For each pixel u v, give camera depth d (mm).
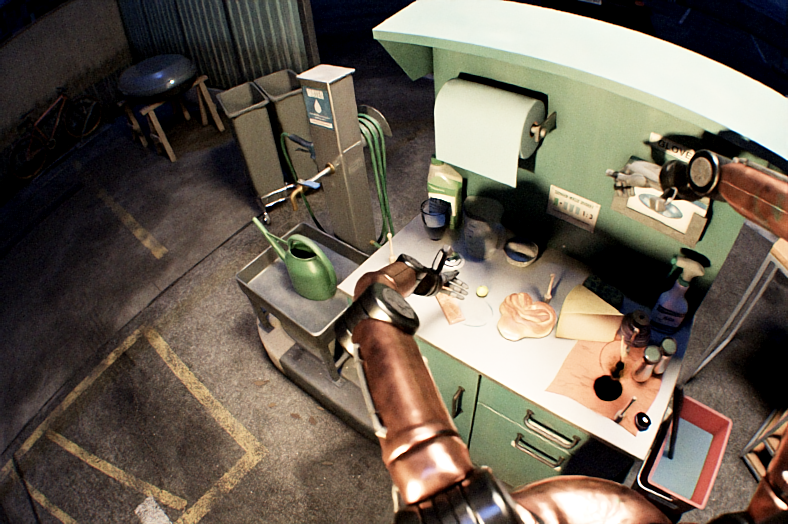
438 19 866
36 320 2544
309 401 2033
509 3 863
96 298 2639
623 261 1127
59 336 2417
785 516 106
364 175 1751
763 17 8211
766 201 371
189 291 2600
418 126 3737
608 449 905
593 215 1105
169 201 3346
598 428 891
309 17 2838
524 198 1238
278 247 1903
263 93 2613
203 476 1771
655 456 1063
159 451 1857
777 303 2079
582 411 926
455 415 1257
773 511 250
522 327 1059
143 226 3152
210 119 4421
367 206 1861
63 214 3541
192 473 1780
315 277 1755
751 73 5437
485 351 1069
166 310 2506
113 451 1844
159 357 2261
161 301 2562
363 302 595
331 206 1872
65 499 1611
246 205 3155
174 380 2150
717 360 1907
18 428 1892
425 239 1359
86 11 4188
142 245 2982
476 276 1239
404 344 553
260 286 1950
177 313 2481
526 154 987
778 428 1324
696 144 770
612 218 1068
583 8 7539
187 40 4006
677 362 971
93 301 2621
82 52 4541
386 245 1355
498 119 930
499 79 1024
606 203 1053
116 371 2203
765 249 2414
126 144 4405
